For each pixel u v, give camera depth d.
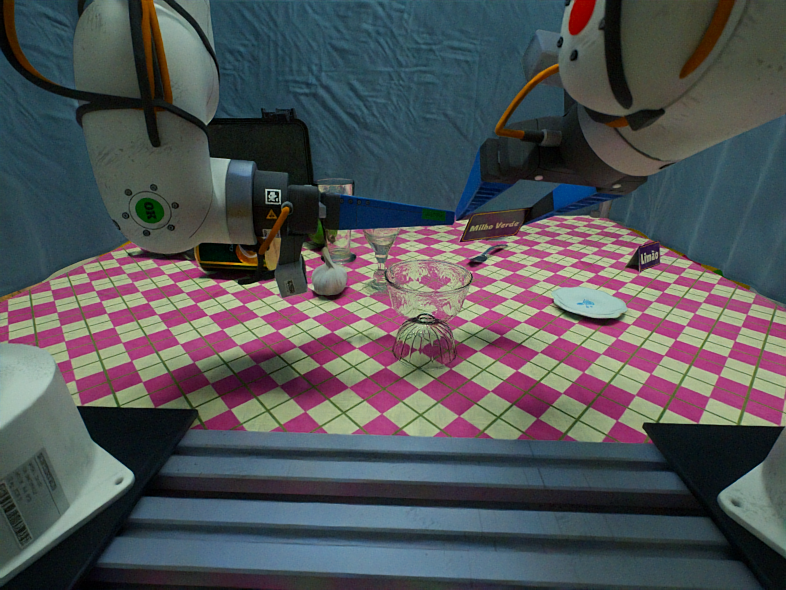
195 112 0.264
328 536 0.215
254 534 0.216
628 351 0.445
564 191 0.362
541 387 0.385
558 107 0.942
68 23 0.672
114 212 0.267
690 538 0.208
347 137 0.996
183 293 0.586
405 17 0.881
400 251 0.771
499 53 0.909
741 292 0.596
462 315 0.524
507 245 0.791
